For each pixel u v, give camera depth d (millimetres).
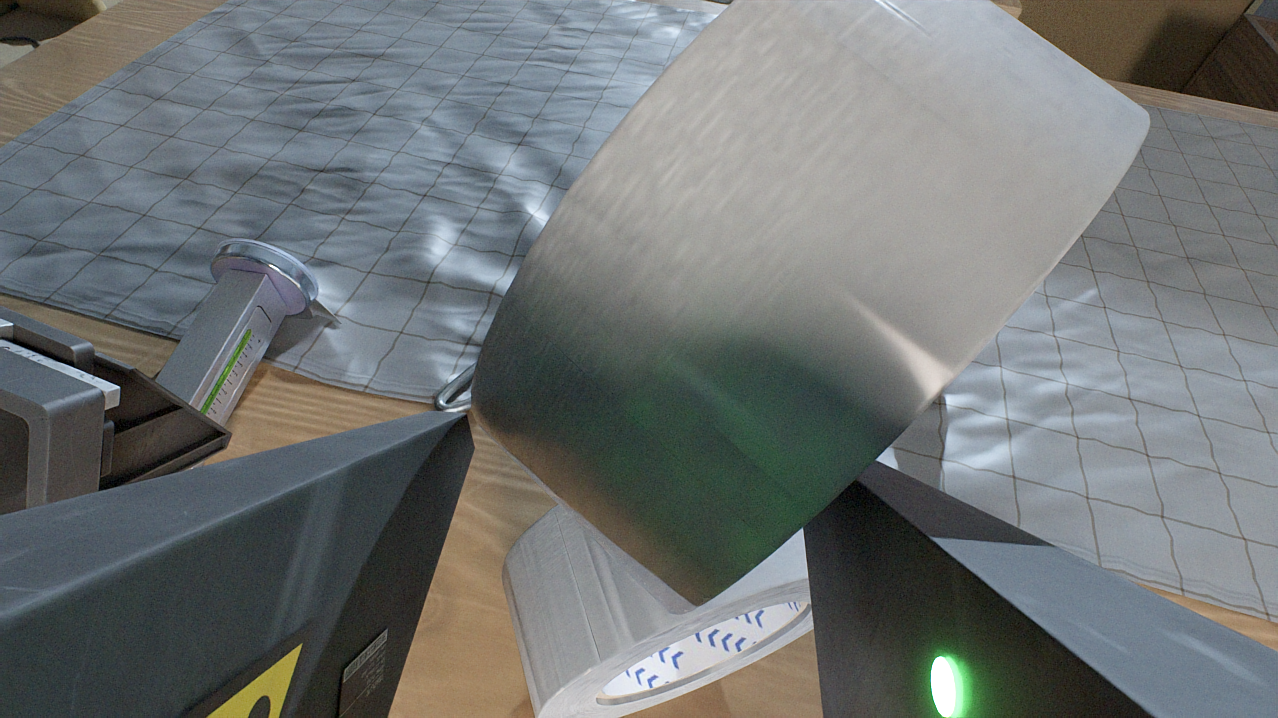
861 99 78
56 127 476
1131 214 527
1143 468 371
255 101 518
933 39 83
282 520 59
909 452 364
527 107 547
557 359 90
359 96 535
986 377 404
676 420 84
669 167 79
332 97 531
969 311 73
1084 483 361
